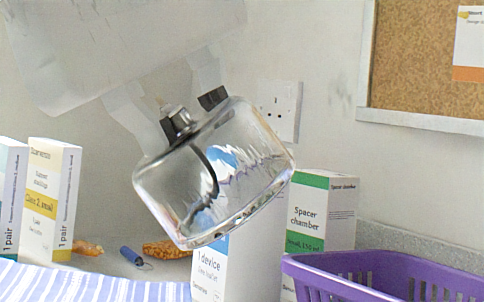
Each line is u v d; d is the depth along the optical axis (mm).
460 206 841
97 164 1218
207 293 813
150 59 453
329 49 1043
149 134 449
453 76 855
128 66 436
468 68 840
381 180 939
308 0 1091
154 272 933
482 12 834
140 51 449
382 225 907
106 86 418
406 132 916
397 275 818
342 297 686
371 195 950
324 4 1062
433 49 884
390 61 936
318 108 1047
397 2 938
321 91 1046
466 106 838
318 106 1048
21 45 419
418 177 893
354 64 1000
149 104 1269
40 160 987
